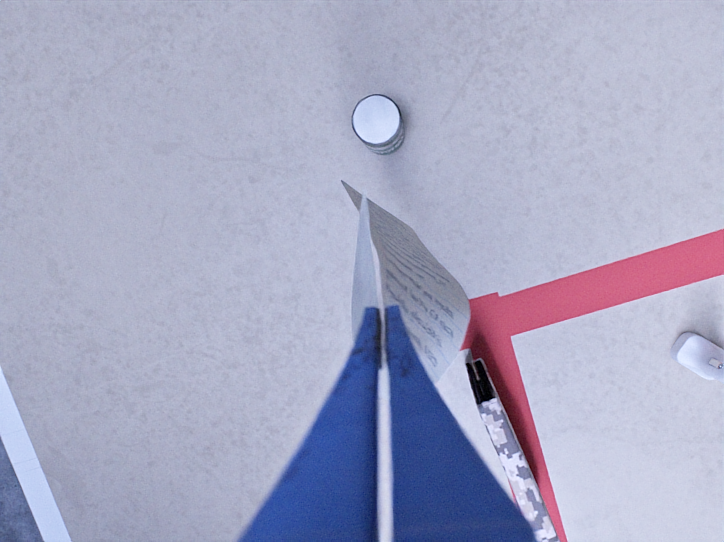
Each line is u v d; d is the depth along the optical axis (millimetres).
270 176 392
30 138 412
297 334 407
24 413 448
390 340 127
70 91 402
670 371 376
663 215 361
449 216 380
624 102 354
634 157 359
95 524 455
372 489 88
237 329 413
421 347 176
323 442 97
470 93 366
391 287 167
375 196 384
